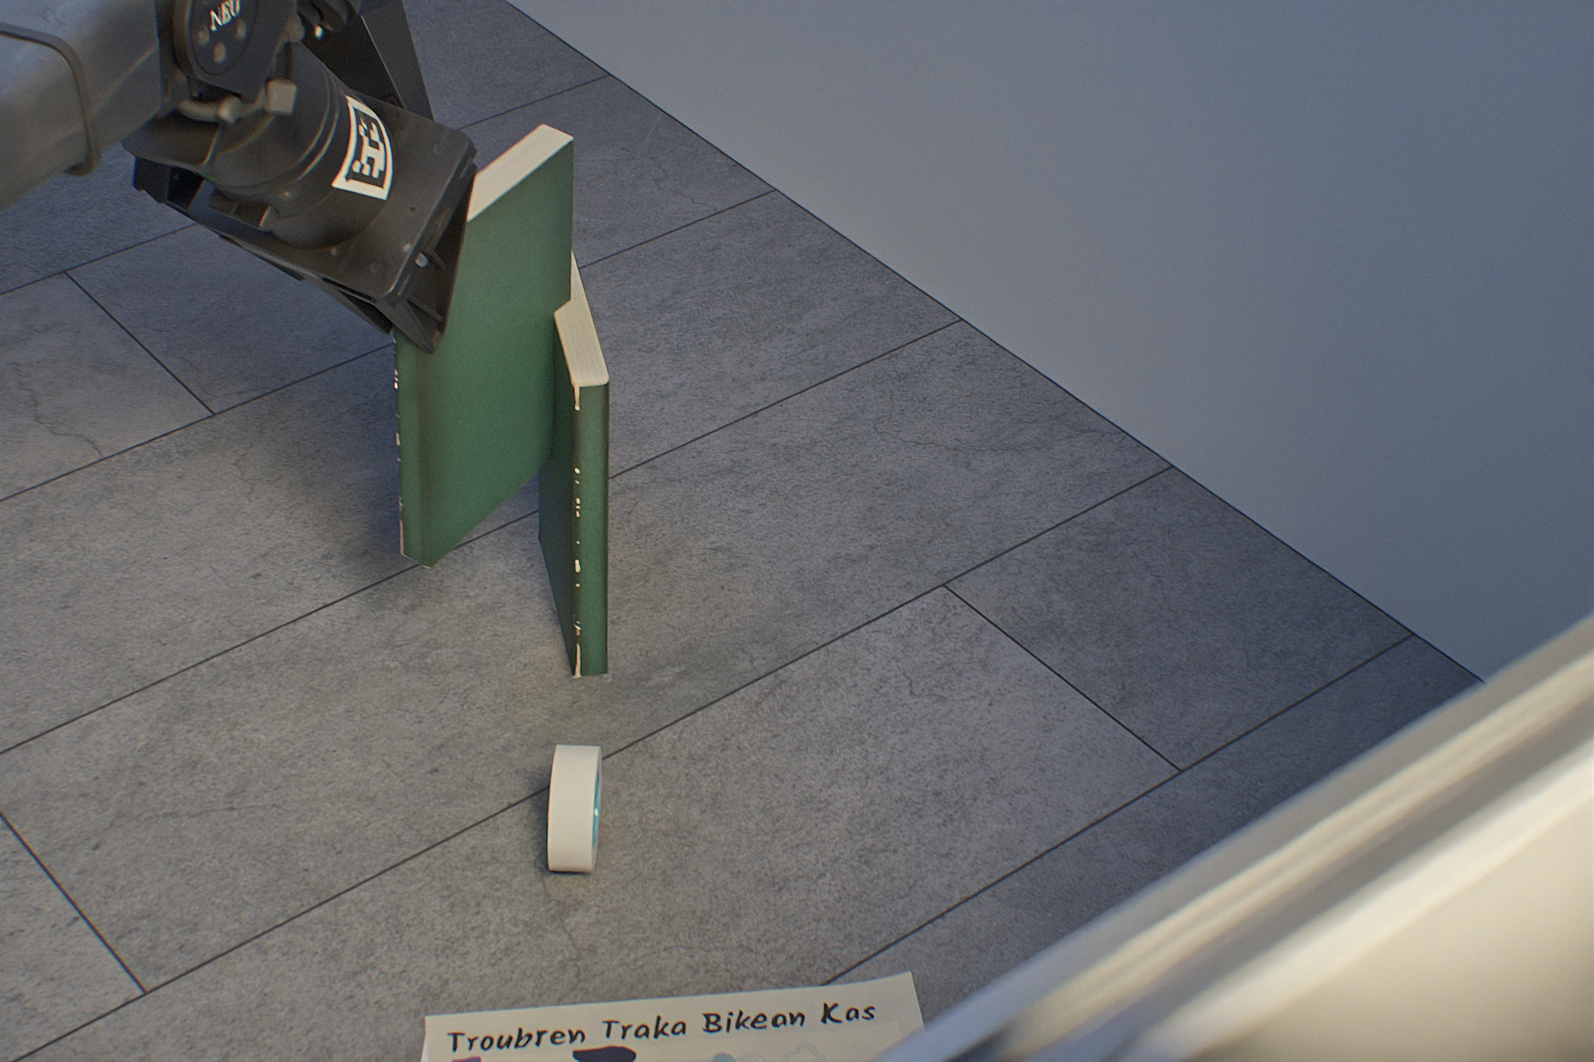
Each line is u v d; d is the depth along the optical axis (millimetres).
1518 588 1333
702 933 1227
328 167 1040
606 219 1671
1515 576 1332
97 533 1424
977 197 1549
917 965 1217
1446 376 1318
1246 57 1342
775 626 1388
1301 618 1409
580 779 1220
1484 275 1275
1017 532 1454
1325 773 1321
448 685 1345
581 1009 1189
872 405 1535
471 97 1775
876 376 1557
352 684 1343
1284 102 1334
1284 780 1317
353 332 1570
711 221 1673
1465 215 1270
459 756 1307
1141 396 1502
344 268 1079
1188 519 1468
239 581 1399
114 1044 1165
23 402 1507
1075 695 1357
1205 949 379
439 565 1415
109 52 882
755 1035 1181
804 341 1580
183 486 1456
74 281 1598
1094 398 1535
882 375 1558
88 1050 1162
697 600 1401
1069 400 1546
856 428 1518
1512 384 1287
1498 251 1263
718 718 1335
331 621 1378
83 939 1210
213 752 1303
